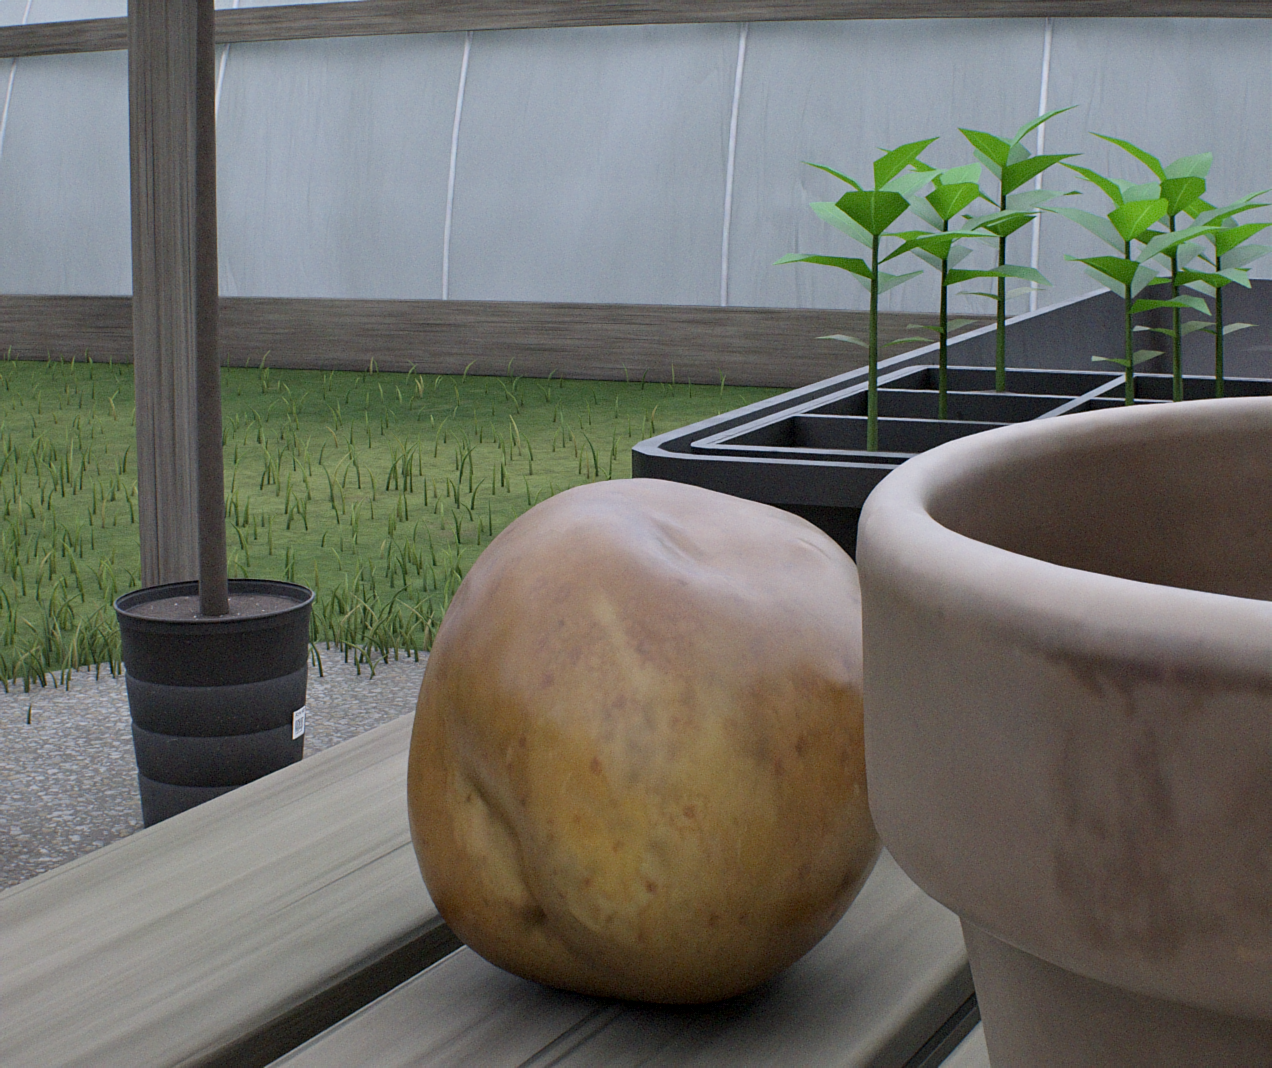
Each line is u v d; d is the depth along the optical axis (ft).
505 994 1.391
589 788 1.243
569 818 1.249
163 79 13.459
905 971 1.414
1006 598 0.574
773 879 1.251
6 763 13.429
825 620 1.299
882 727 0.647
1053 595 0.564
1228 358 3.314
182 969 1.431
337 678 15.385
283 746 11.863
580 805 1.245
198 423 11.870
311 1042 1.319
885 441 1.928
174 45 13.482
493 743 1.283
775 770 1.247
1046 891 0.573
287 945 1.474
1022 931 0.583
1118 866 0.553
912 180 1.854
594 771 1.241
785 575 1.317
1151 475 0.815
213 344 11.831
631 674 1.245
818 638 1.286
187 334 13.728
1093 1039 0.602
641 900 1.242
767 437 1.905
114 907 1.543
